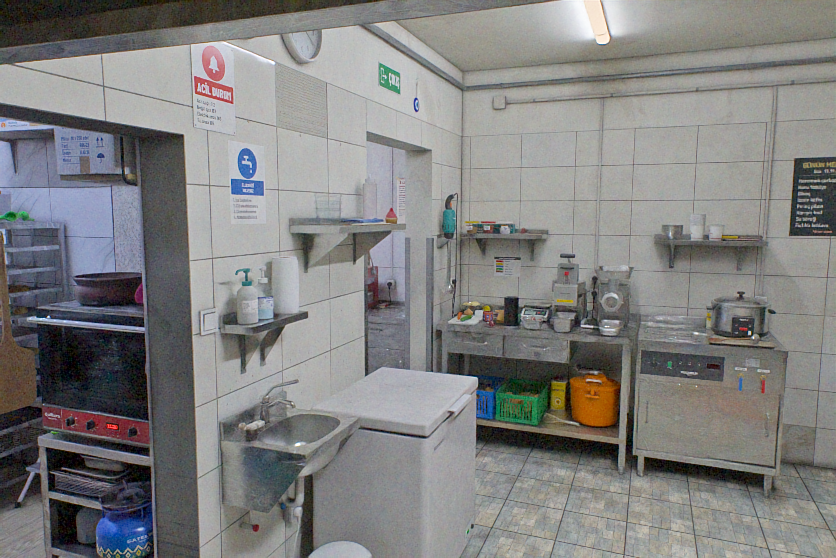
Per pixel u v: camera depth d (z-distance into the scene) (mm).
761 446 3553
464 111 4621
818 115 3809
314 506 2578
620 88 4204
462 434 2807
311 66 2603
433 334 4235
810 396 3984
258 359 2340
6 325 3343
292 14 492
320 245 2586
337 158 2848
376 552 2487
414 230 4152
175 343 2025
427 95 3917
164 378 2058
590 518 3303
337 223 2628
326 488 2544
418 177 4101
